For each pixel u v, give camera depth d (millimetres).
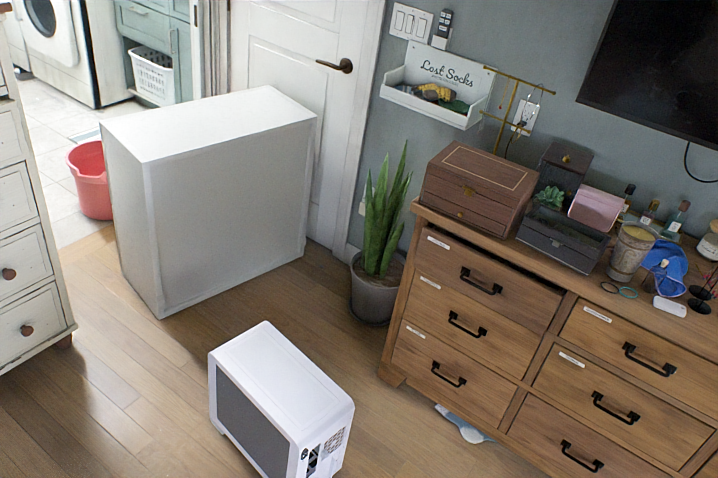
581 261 1488
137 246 2187
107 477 1760
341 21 2170
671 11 1374
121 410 1952
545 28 1739
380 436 1998
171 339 2230
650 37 1428
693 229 1740
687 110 1459
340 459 1811
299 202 2538
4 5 1370
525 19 1763
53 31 3402
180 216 2107
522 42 1799
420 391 2094
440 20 1903
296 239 2671
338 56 2250
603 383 1596
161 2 3146
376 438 1991
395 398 2138
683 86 1438
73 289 2378
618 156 1777
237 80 2654
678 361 1433
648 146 1713
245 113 2231
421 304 1886
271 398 1621
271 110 2282
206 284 2409
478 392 1908
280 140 2249
